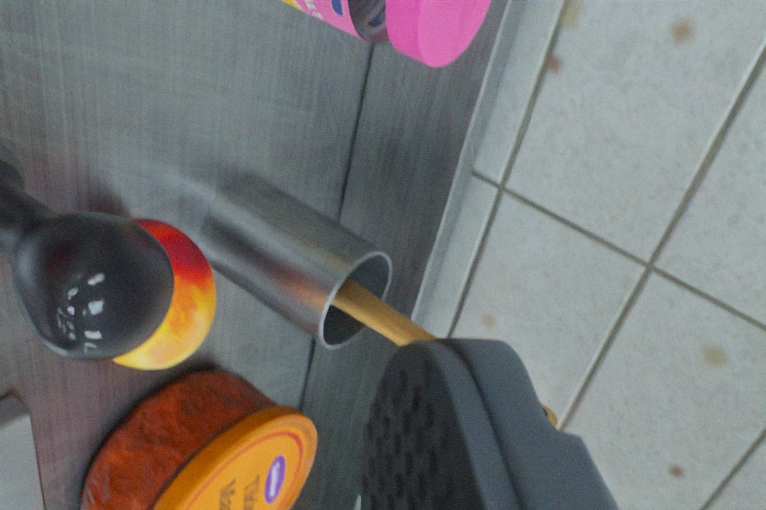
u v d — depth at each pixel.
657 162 0.371
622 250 0.403
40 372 0.350
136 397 0.422
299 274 0.361
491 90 0.396
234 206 0.379
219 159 0.370
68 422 0.386
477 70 0.386
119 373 0.398
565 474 0.064
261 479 0.460
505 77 0.401
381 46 0.415
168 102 0.323
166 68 0.312
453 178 0.425
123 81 0.298
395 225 0.467
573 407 0.470
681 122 0.356
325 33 0.382
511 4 0.363
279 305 0.375
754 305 0.373
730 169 0.352
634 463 0.460
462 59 0.389
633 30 0.351
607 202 0.397
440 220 0.444
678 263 0.388
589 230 0.410
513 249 0.446
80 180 0.308
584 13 0.361
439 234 0.451
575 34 0.368
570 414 0.474
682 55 0.343
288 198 0.389
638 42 0.352
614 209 0.396
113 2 0.275
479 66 0.385
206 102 0.341
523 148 0.413
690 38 0.338
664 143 0.365
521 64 0.392
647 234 0.391
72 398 0.378
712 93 0.342
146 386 0.424
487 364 0.072
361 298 0.376
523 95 0.399
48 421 0.373
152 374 0.423
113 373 0.394
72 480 0.416
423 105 0.416
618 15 0.352
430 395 0.073
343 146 0.454
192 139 0.347
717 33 0.331
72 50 0.273
